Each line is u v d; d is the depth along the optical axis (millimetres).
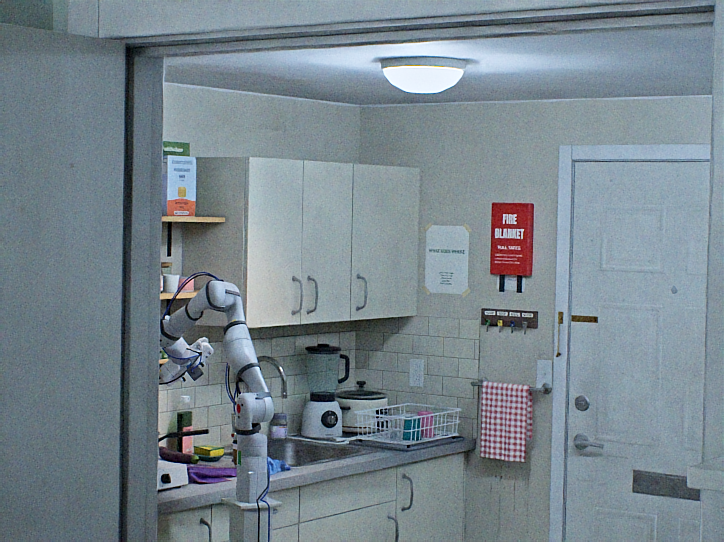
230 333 4842
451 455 6276
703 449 1491
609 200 5976
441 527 6236
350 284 6109
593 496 6039
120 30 1935
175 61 4872
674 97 5809
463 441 6272
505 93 5870
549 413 6147
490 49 4333
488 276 6300
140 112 2003
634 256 5915
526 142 6185
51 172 1835
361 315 6177
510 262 6193
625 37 3975
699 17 1537
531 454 6198
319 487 5562
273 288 5719
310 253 5892
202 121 5846
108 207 1918
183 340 5237
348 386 6660
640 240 5899
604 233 5987
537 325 6163
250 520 4693
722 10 1470
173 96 5711
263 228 5658
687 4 1505
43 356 1835
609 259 5979
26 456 1818
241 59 4766
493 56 4521
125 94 1995
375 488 5848
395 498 5960
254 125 6094
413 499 6062
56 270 1848
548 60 4601
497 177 6267
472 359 6345
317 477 5484
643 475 5906
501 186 6257
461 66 4648
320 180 5925
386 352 6595
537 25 1645
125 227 2004
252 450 4696
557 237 6097
